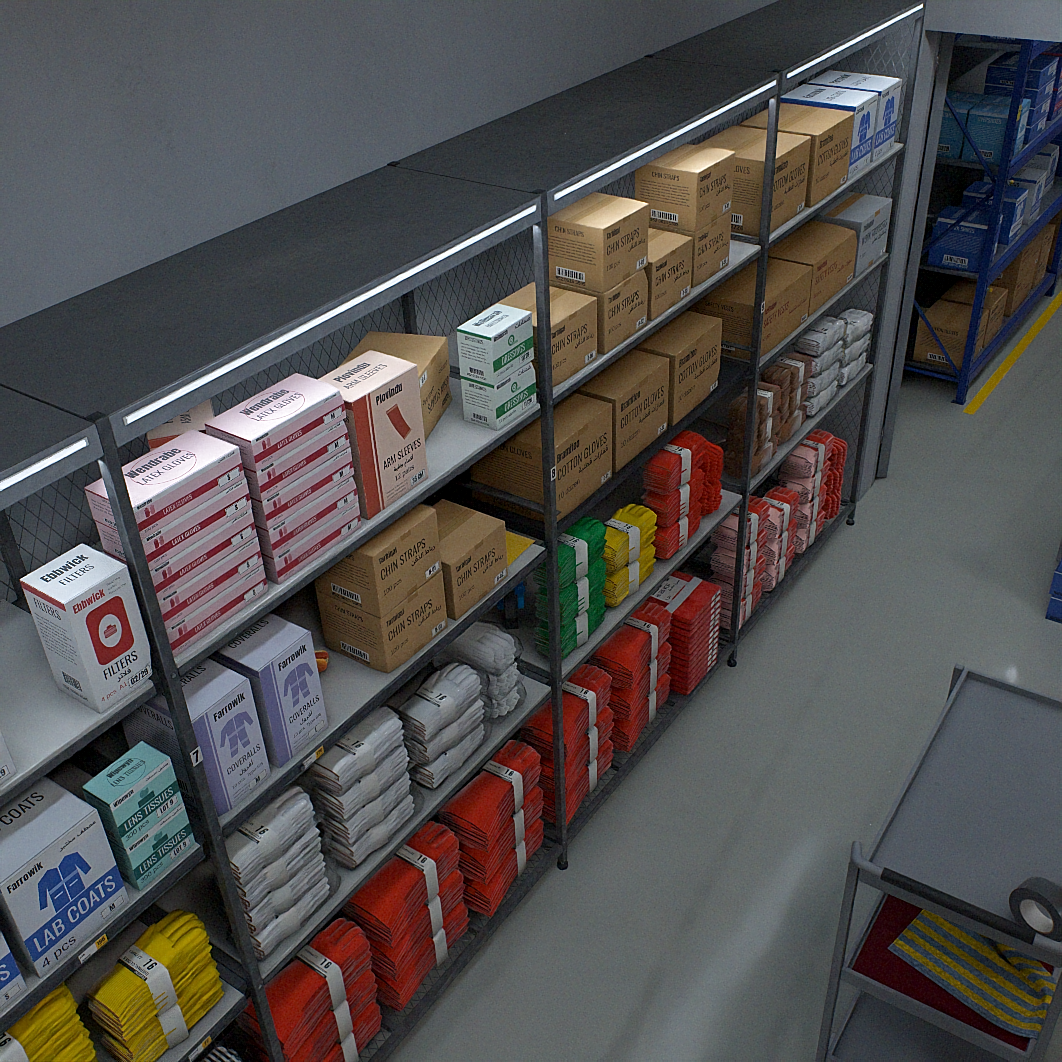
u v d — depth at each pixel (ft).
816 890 12.384
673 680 14.327
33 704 6.734
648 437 11.558
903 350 17.611
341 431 7.627
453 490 11.079
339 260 7.656
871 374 16.443
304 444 7.375
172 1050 8.228
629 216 9.773
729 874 12.600
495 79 10.181
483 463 10.637
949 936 9.824
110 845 7.266
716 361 12.305
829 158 12.898
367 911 10.257
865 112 13.423
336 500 7.787
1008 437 19.803
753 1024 11.151
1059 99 20.546
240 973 8.725
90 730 6.584
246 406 7.338
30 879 6.585
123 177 7.459
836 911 12.159
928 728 14.270
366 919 10.305
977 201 20.655
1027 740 9.977
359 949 9.957
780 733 14.302
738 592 14.647
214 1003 8.444
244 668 7.782
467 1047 11.077
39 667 7.002
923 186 16.234
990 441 19.720
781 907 12.227
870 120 13.628
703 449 13.032
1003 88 19.340
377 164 9.306
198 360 6.513
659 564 12.699
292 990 9.584
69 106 7.011
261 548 7.492
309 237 8.026
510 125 10.056
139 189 7.582
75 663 6.496
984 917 8.091
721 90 10.708
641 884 12.539
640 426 11.343
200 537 6.899
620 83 11.057
